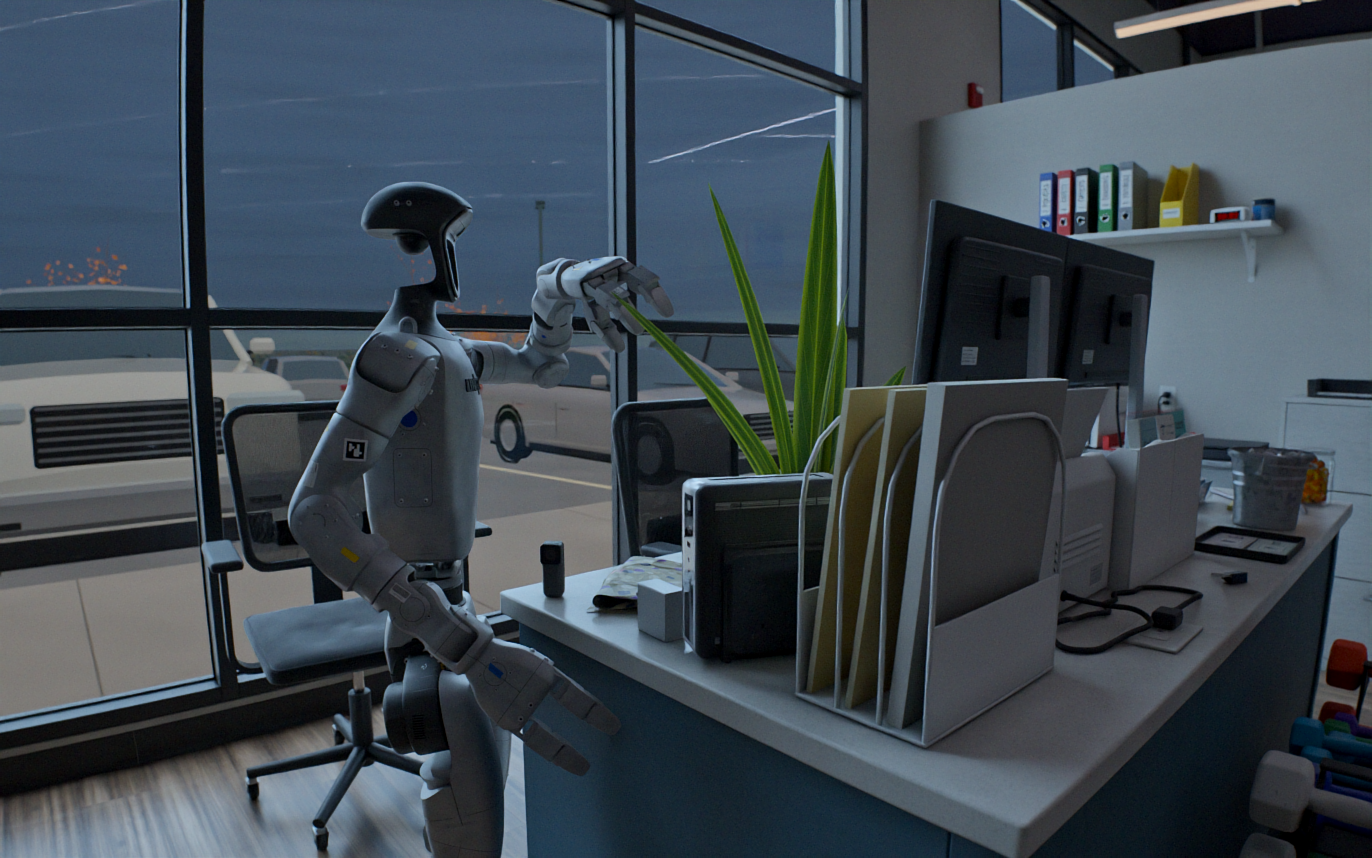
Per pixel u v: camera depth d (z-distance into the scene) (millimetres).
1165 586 1071
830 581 733
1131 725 677
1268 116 2899
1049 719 698
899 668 673
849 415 696
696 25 3102
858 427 709
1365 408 2413
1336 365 2816
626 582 1069
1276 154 2896
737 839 798
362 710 1939
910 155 4117
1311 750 1109
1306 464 1398
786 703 746
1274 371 2995
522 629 1108
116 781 1957
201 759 2104
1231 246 3074
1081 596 1019
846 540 735
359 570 832
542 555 1066
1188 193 3036
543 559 1067
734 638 833
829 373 1040
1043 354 1401
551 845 1101
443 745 939
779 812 749
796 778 728
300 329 2324
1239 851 1335
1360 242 2702
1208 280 3159
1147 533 1095
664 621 903
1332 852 941
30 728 1884
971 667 689
